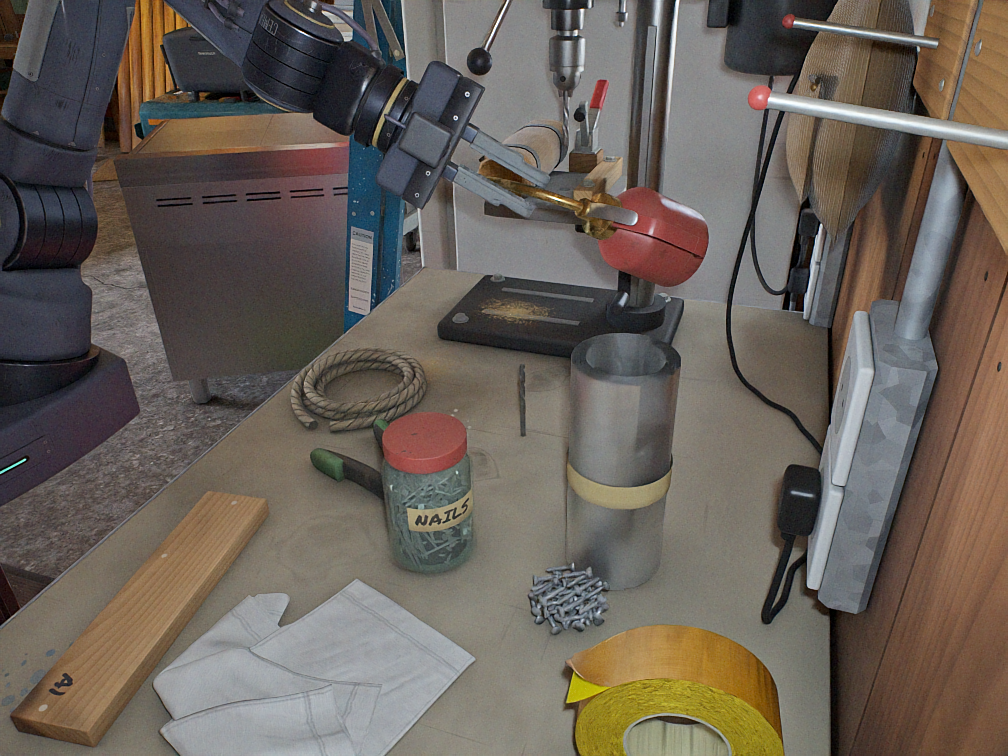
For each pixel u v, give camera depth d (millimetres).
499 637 626
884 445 450
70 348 874
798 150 666
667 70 889
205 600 666
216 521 726
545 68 1230
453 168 659
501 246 1408
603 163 1023
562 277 1397
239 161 2301
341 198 2408
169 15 5541
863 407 449
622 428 583
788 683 583
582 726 476
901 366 426
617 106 1221
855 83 606
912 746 359
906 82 606
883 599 471
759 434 870
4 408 831
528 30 1211
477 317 1080
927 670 355
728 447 849
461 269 1460
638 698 453
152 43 5650
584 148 1082
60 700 558
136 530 746
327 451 816
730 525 738
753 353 1035
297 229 2432
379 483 767
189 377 2617
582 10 896
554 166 1046
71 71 774
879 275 708
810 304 1097
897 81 602
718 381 973
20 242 808
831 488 486
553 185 1029
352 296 1742
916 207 577
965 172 340
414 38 1277
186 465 2413
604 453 599
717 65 1146
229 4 620
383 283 1701
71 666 584
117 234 4307
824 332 1085
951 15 435
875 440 450
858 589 504
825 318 1094
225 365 2618
